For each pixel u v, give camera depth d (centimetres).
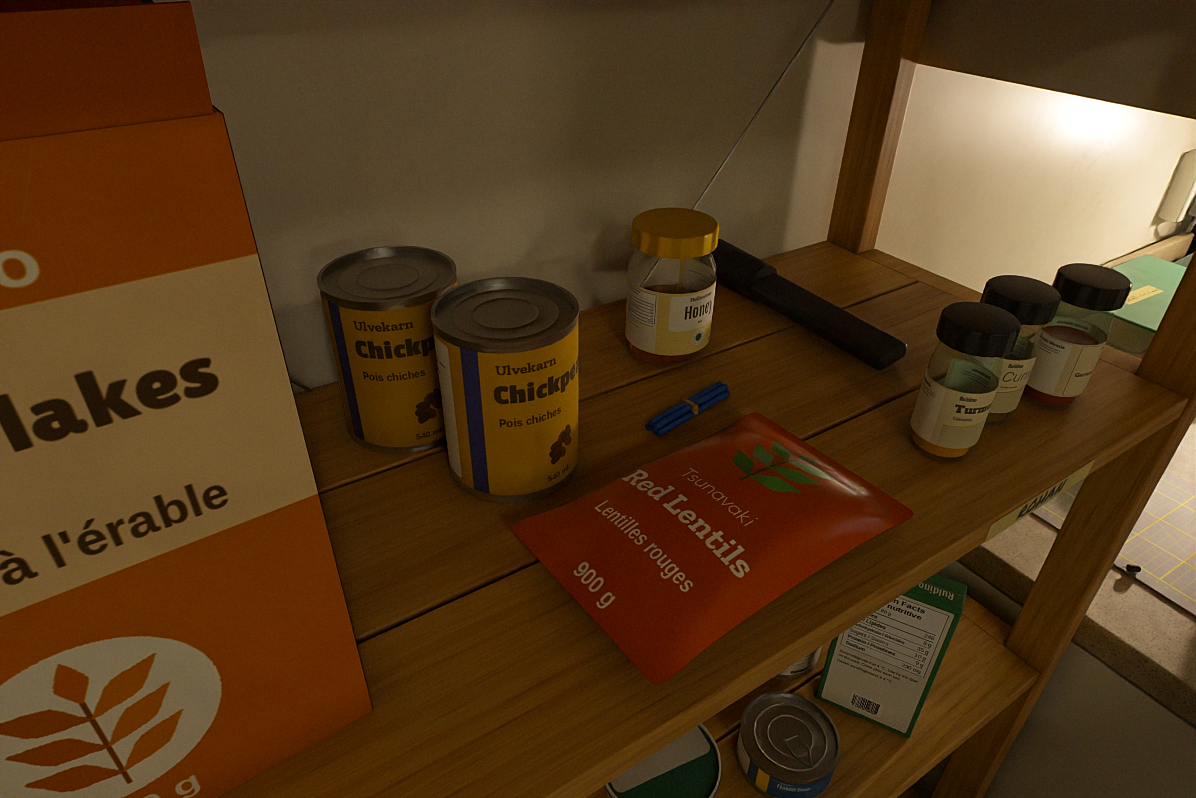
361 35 50.3
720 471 44.2
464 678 37.3
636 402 57.5
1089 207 120.8
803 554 40.3
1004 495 49.2
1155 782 76.7
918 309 71.0
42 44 17.4
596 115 63.0
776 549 39.7
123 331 21.7
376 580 42.5
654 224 57.5
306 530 28.7
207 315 22.9
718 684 37.2
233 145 49.2
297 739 33.6
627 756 34.7
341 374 50.1
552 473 47.9
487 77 56.4
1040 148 104.1
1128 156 119.8
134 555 25.0
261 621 29.4
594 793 67.1
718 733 72.1
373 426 50.9
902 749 71.0
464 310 45.6
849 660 70.5
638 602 37.9
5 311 19.7
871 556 44.5
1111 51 60.9
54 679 25.3
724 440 47.5
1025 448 53.4
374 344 47.1
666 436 54.0
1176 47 57.3
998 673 78.0
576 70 60.1
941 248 102.3
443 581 42.5
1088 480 68.0
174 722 29.1
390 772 33.3
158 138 20.0
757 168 76.2
